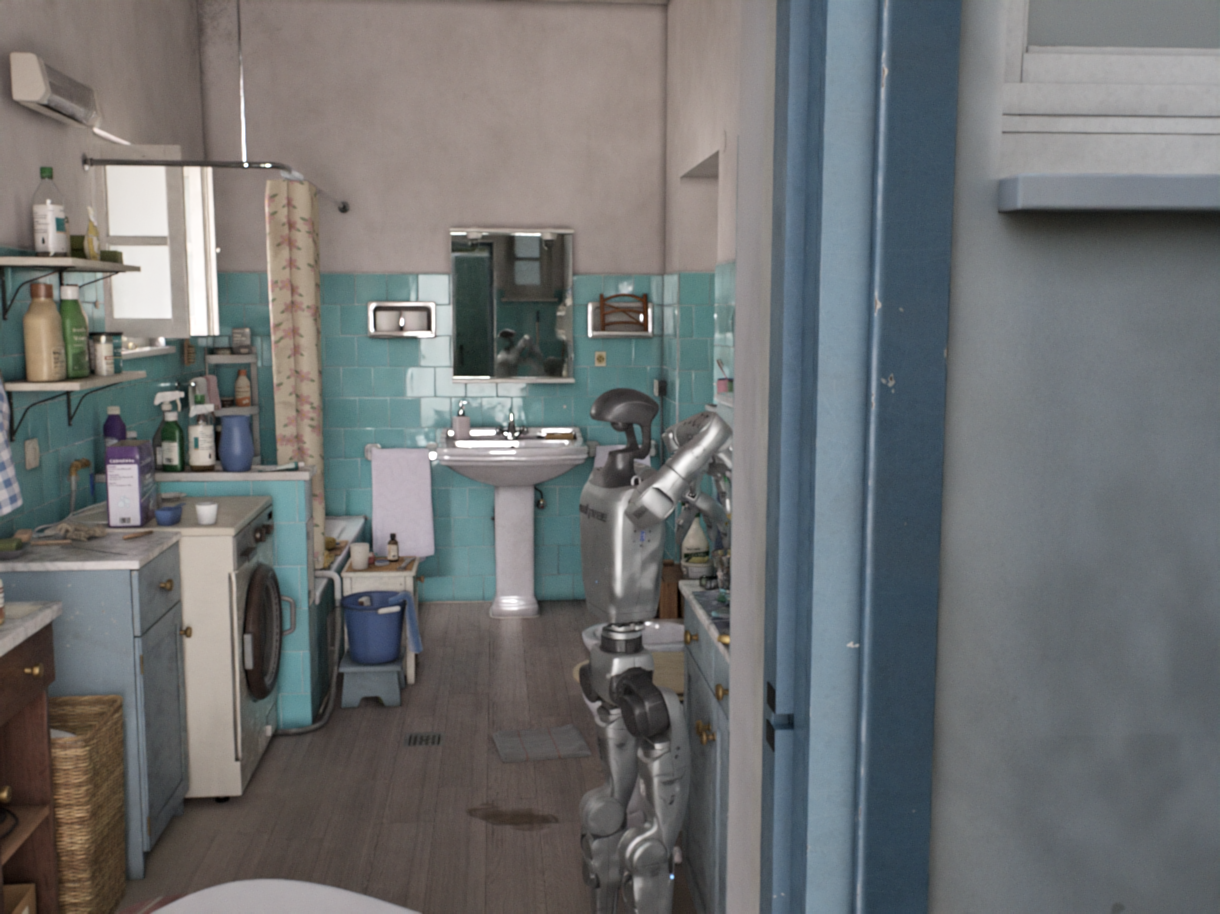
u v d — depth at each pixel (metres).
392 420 5.956
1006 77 0.969
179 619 3.451
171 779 3.379
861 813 0.801
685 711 2.975
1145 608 0.814
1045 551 0.802
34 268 3.575
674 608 4.361
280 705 4.239
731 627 1.246
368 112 5.770
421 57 5.761
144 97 4.751
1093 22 0.989
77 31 3.999
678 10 5.483
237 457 4.117
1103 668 0.816
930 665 0.792
